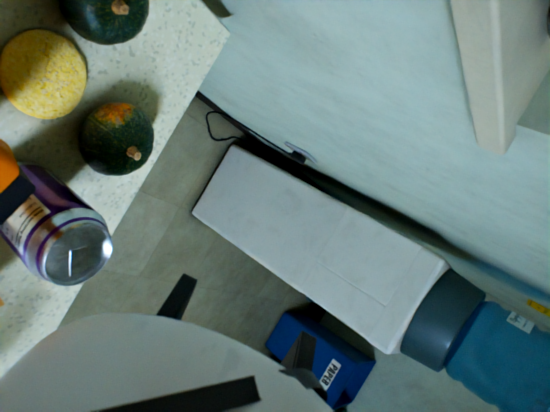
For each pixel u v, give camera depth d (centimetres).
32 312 48.0
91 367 6.9
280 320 278.5
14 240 33.5
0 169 23.8
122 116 40.9
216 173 169.6
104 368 6.9
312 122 86.0
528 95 37.4
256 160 162.4
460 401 253.8
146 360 7.1
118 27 36.1
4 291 44.4
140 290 171.1
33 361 7.4
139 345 7.4
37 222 32.6
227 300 222.3
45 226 32.3
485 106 33.8
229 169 167.1
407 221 150.7
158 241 166.4
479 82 30.9
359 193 152.3
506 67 28.9
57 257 33.0
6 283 44.2
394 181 95.9
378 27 36.5
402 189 99.5
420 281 124.3
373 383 278.3
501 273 140.7
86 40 39.5
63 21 37.4
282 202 152.3
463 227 101.5
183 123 150.0
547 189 49.5
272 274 245.6
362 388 280.6
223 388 6.9
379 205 152.5
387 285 128.2
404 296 125.2
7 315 45.9
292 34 48.6
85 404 6.3
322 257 140.0
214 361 7.5
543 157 42.2
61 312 51.0
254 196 158.5
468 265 174.3
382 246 132.0
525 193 54.9
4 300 44.9
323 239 141.5
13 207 25.2
